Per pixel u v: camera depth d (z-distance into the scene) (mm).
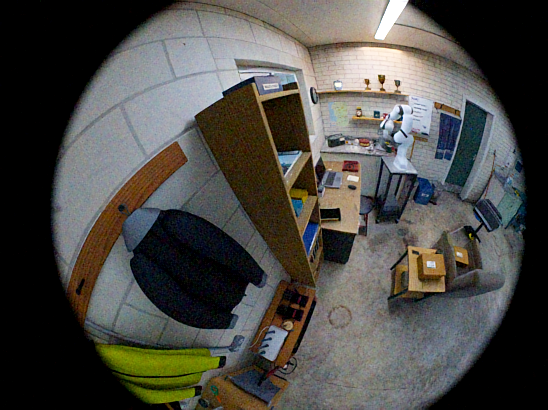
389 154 1560
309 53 1213
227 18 217
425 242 1428
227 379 505
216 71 381
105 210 161
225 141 429
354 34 633
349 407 387
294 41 826
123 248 224
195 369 254
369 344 905
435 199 1699
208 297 460
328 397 560
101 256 139
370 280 1408
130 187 233
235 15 231
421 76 751
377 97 1379
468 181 1274
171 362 183
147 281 223
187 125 378
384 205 1717
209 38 244
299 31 648
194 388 218
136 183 250
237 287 616
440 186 1520
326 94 1675
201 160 476
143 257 233
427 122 1190
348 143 1997
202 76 339
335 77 1407
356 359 829
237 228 732
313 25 531
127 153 209
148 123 242
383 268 1449
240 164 492
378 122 1662
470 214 1253
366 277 1450
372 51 857
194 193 477
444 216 1526
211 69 354
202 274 421
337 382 685
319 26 546
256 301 973
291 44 801
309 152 703
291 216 615
